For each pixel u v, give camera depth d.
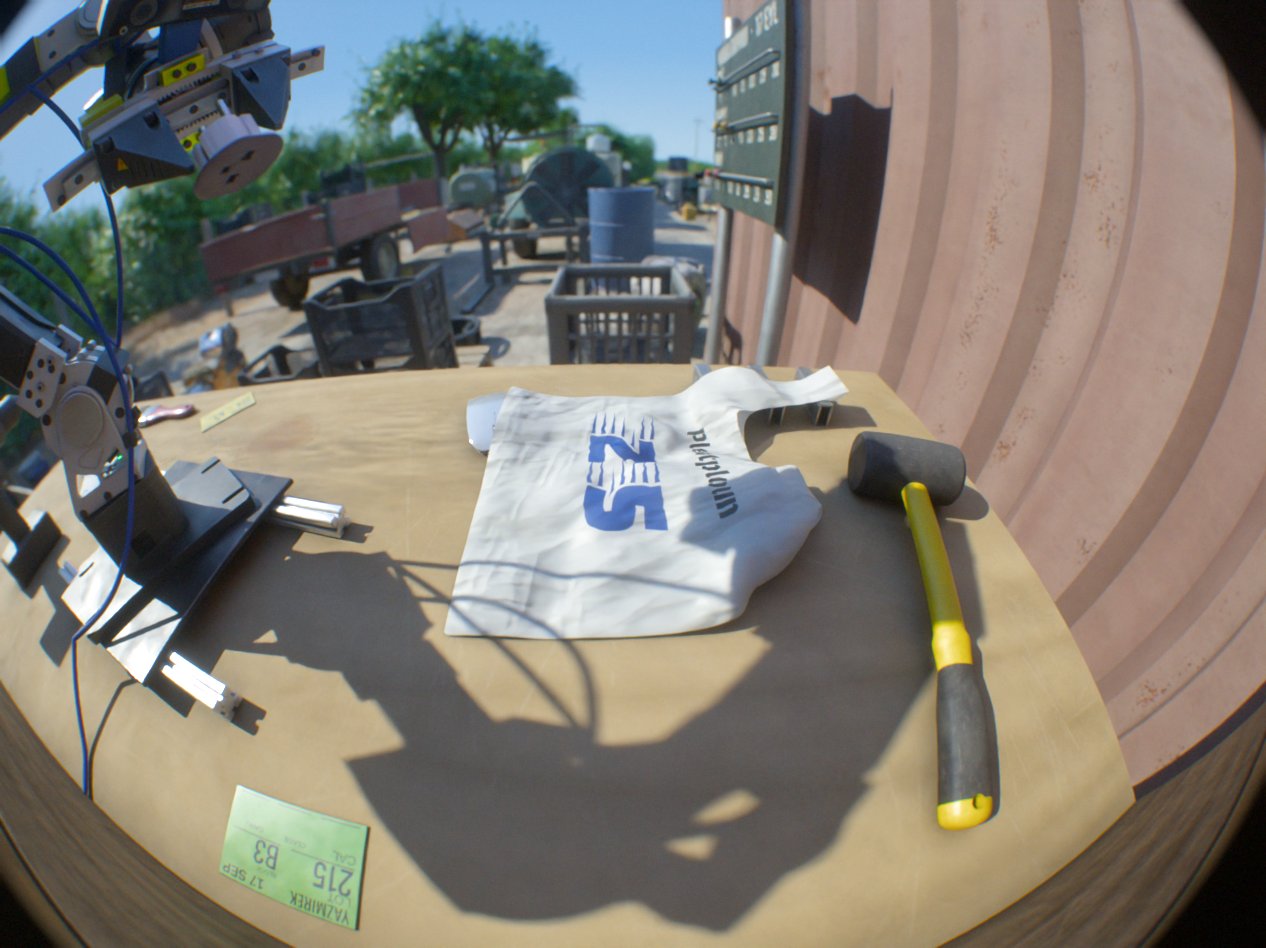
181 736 0.164
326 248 2.966
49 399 0.136
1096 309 0.276
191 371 1.798
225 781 0.151
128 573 0.216
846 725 0.197
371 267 3.828
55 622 0.188
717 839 0.157
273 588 0.273
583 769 0.191
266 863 0.120
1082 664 0.179
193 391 1.706
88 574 0.210
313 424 0.462
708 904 0.130
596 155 3.820
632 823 0.167
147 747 0.147
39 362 0.122
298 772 0.170
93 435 0.175
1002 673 0.198
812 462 0.388
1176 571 0.166
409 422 0.456
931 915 0.095
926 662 0.219
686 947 0.113
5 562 0.175
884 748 0.181
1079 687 0.167
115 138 0.082
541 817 0.170
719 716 0.212
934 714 0.190
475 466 0.392
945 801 0.137
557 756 0.197
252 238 2.818
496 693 0.225
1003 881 0.091
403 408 0.481
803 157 0.662
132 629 0.192
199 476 0.326
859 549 0.301
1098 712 0.145
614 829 0.165
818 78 0.796
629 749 0.199
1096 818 0.086
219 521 0.280
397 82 6.986
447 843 0.154
